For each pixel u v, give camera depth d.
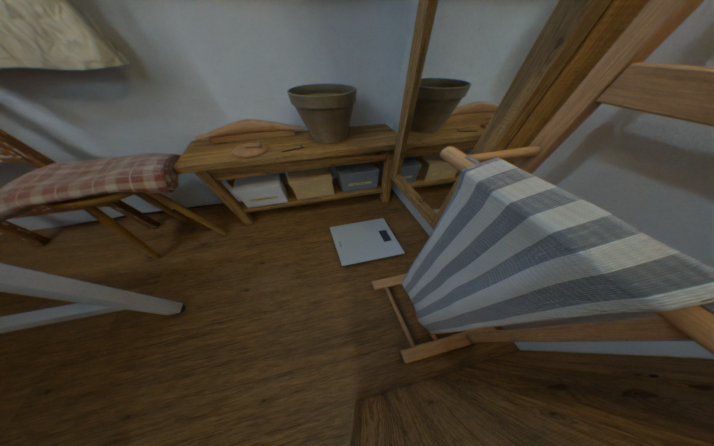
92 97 0.684
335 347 0.664
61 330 0.711
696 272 0.122
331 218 1.125
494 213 0.221
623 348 0.390
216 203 1.217
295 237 1.023
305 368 0.624
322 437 0.517
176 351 0.660
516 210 0.190
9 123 0.692
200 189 1.104
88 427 0.534
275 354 0.651
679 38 0.246
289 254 0.945
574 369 0.382
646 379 0.283
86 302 0.510
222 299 0.788
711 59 0.231
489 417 0.294
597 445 0.192
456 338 0.650
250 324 0.719
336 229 1.032
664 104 0.184
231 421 0.540
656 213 0.303
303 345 0.669
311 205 1.212
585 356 0.435
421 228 1.062
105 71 0.639
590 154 0.353
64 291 0.452
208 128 0.851
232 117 0.836
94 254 0.956
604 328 0.279
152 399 0.574
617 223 0.153
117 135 0.796
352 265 0.897
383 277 0.852
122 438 0.519
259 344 0.673
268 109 0.841
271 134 0.880
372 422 0.389
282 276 0.860
